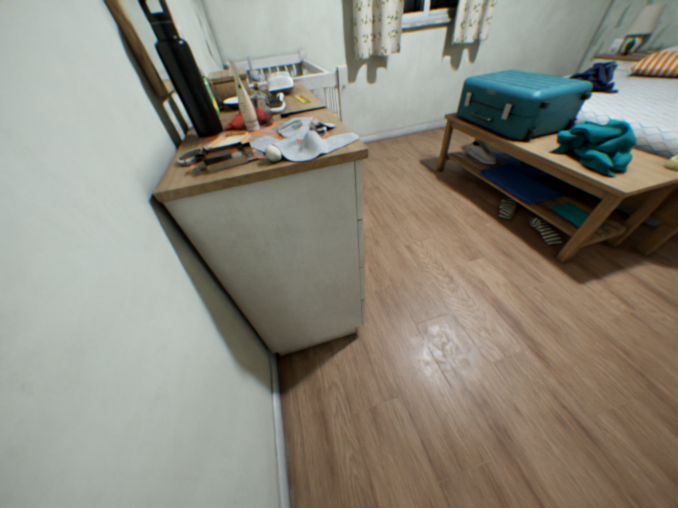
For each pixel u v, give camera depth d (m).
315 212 0.587
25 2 0.304
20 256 0.226
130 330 0.329
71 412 0.233
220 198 0.498
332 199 0.576
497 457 0.766
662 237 1.183
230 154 0.480
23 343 0.211
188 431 0.390
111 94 0.425
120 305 0.324
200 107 0.601
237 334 0.710
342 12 1.948
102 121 0.384
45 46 0.316
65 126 0.313
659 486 0.691
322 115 0.703
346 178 0.548
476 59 2.469
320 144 0.497
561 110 1.288
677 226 1.126
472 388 0.908
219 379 0.534
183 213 0.497
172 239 0.496
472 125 1.607
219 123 0.652
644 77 1.727
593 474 0.720
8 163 0.237
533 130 1.325
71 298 0.262
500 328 1.062
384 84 2.387
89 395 0.254
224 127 0.708
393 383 0.945
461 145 2.448
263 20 1.853
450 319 1.114
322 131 0.593
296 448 0.829
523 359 0.964
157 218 0.463
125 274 0.347
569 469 0.732
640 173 1.033
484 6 2.079
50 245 0.255
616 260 1.264
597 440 0.773
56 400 0.224
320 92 1.748
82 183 0.316
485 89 1.449
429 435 0.821
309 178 0.523
